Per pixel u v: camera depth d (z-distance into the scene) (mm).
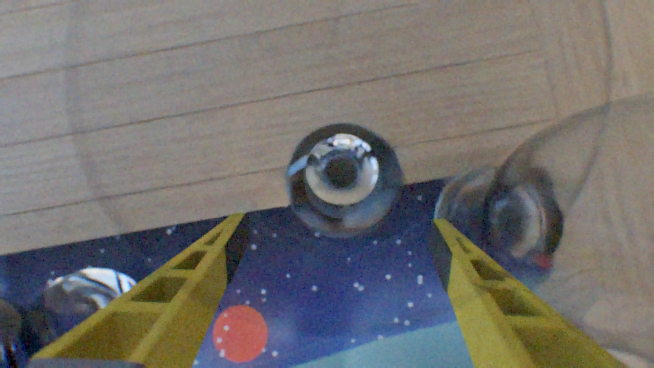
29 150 274
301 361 253
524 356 71
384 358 251
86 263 264
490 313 84
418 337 252
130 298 87
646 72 262
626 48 264
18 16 283
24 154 274
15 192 271
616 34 265
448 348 250
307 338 254
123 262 263
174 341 80
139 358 69
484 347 85
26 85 278
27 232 269
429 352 251
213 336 257
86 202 270
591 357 73
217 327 257
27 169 273
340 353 253
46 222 269
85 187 270
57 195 270
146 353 70
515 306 94
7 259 267
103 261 264
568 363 79
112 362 68
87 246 265
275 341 255
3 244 269
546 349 82
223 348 256
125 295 88
